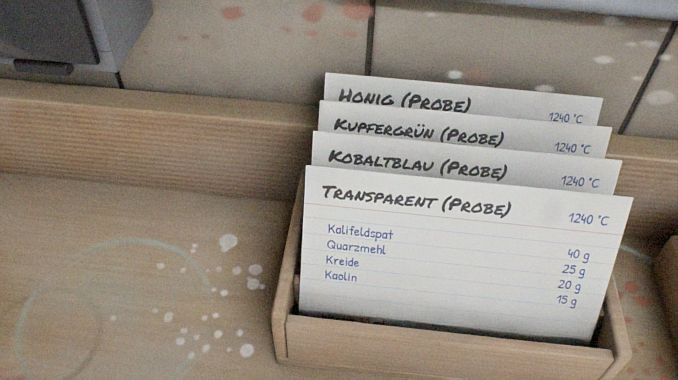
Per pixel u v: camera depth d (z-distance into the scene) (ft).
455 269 0.923
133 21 0.954
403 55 1.047
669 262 1.107
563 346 0.897
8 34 0.866
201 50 1.090
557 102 1.014
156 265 1.159
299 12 1.007
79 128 1.177
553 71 1.034
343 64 1.077
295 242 1.001
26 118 1.173
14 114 1.169
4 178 1.307
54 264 1.154
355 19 1.004
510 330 0.958
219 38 1.065
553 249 0.893
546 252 0.896
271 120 1.112
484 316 0.952
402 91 1.033
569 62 1.017
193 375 1.007
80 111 1.141
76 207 1.254
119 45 0.912
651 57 0.990
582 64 1.017
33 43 0.874
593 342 0.972
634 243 1.220
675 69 1.001
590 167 0.909
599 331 0.952
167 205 1.264
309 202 0.902
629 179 1.106
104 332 1.057
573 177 0.918
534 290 0.924
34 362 1.015
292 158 1.171
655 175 1.090
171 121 1.133
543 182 0.926
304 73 1.102
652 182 1.104
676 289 1.071
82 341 1.044
